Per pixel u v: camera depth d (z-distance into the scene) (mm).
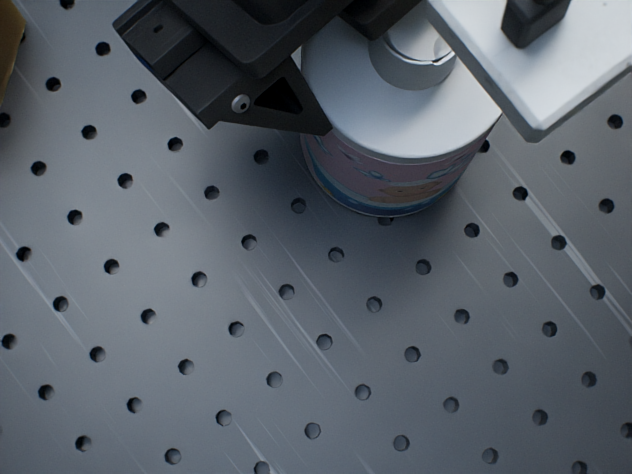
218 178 514
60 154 515
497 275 511
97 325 505
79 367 502
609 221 515
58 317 505
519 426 502
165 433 499
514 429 502
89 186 513
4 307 505
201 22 337
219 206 513
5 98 518
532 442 501
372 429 501
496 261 511
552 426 502
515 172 517
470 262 511
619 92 523
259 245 511
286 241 511
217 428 500
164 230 523
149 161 515
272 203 513
